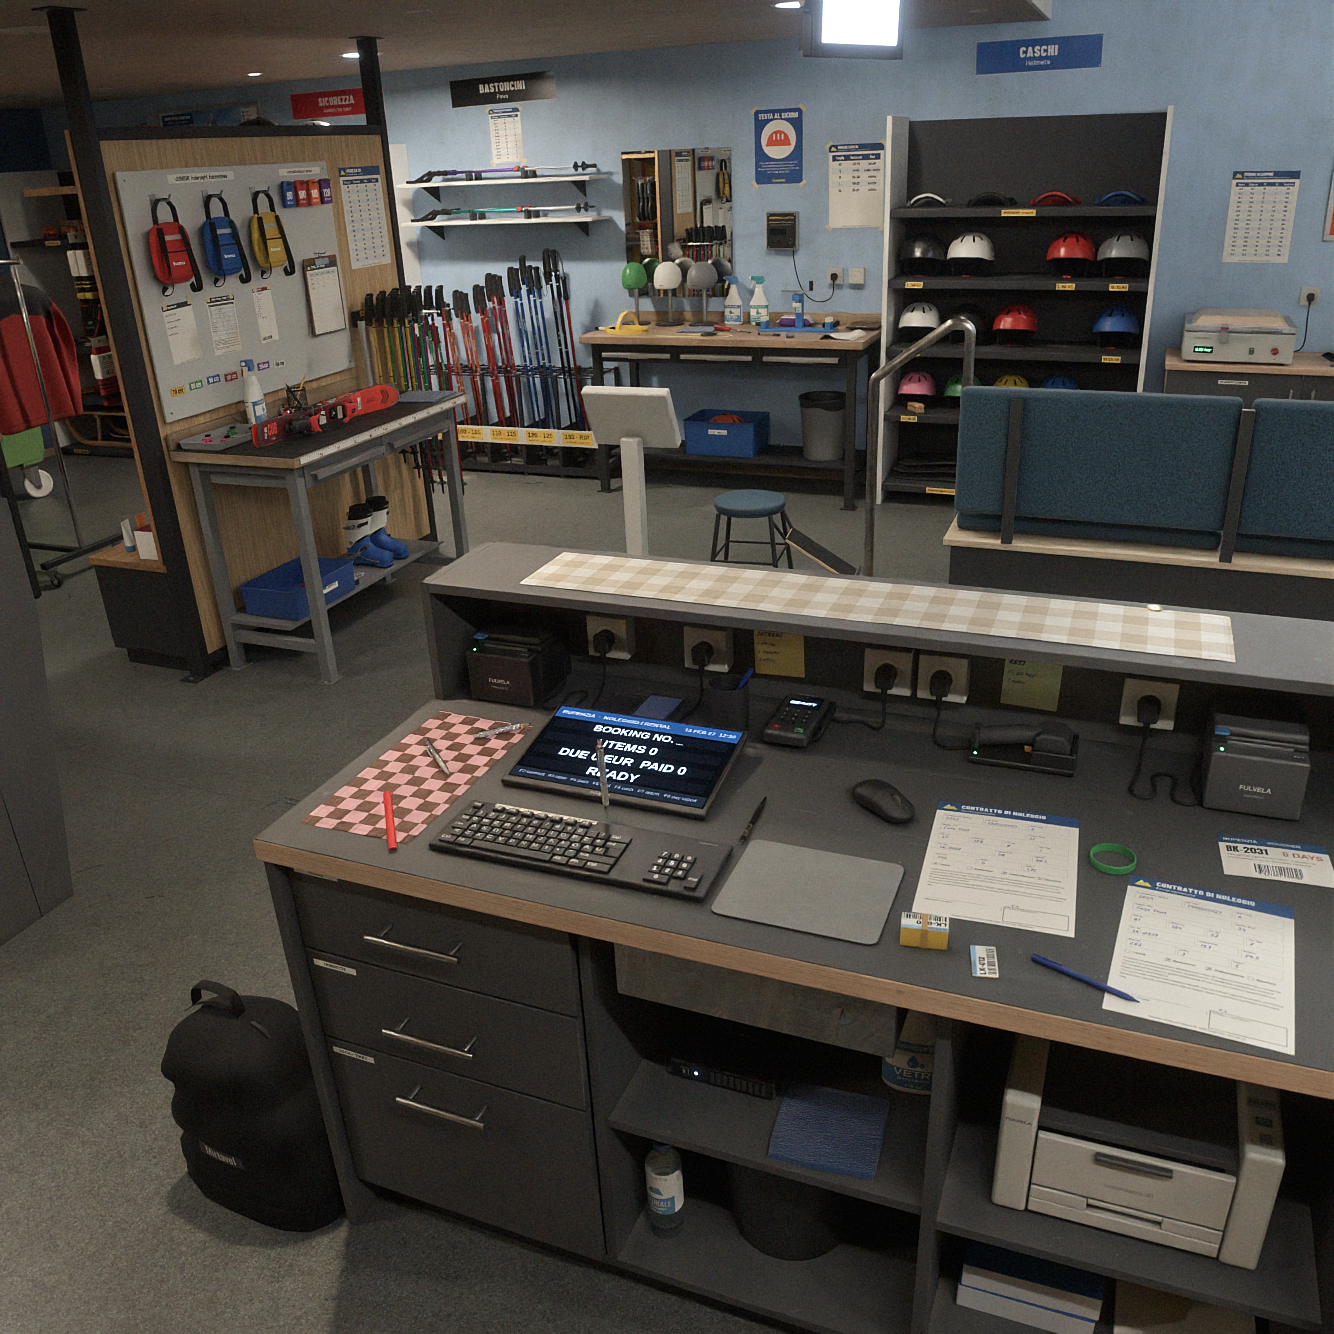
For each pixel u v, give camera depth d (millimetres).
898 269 5977
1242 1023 1307
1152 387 5883
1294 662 1636
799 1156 1716
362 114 6937
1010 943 1464
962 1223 1621
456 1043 1830
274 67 6057
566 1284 2000
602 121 6410
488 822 1750
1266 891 1536
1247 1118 1500
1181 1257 1549
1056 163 5628
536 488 6838
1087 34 5358
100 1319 1957
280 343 4625
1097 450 2915
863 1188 1662
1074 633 1760
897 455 6531
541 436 6970
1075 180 5626
